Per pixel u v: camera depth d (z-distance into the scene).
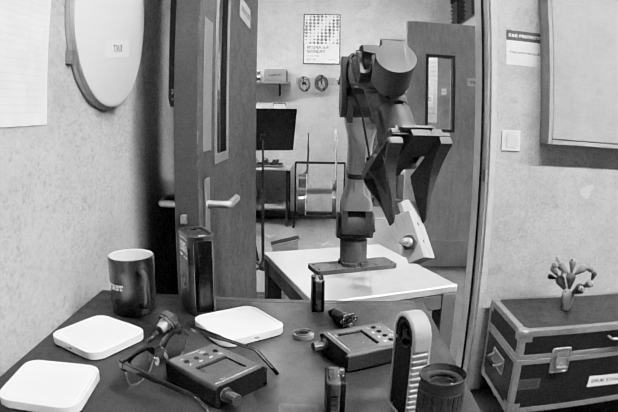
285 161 6.315
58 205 0.785
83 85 0.842
